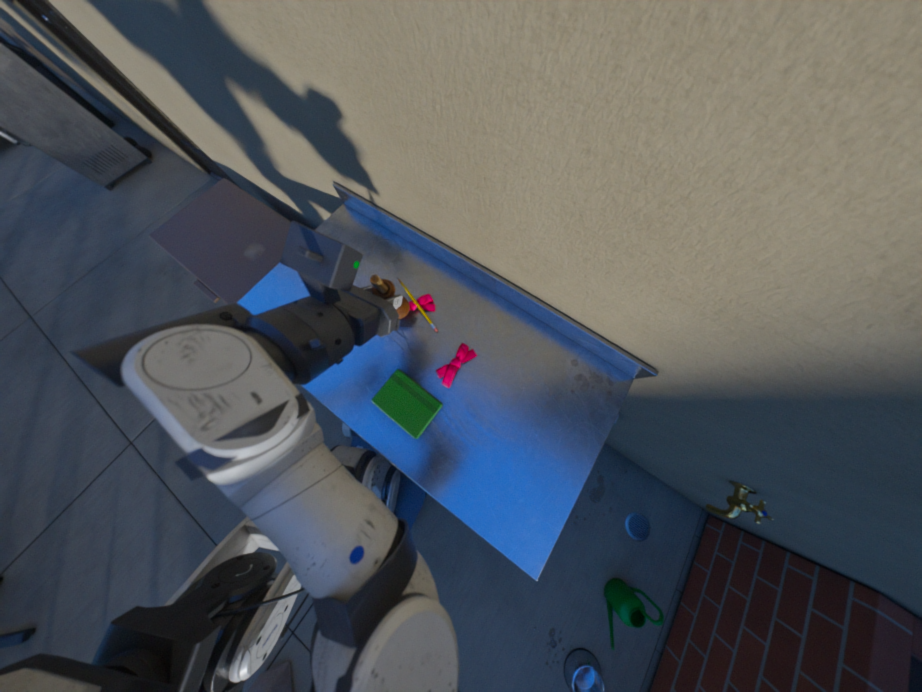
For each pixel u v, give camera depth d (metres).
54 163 1.964
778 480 0.485
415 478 0.427
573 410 0.462
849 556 0.577
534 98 0.206
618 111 0.181
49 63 2.129
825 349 0.228
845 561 0.617
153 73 0.709
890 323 0.183
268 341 0.185
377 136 0.364
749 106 0.142
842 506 0.422
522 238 0.364
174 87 0.701
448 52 0.215
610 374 0.484
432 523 1.120
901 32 0.101
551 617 1.003
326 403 0.470
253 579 0.324
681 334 0.327
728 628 0.843
